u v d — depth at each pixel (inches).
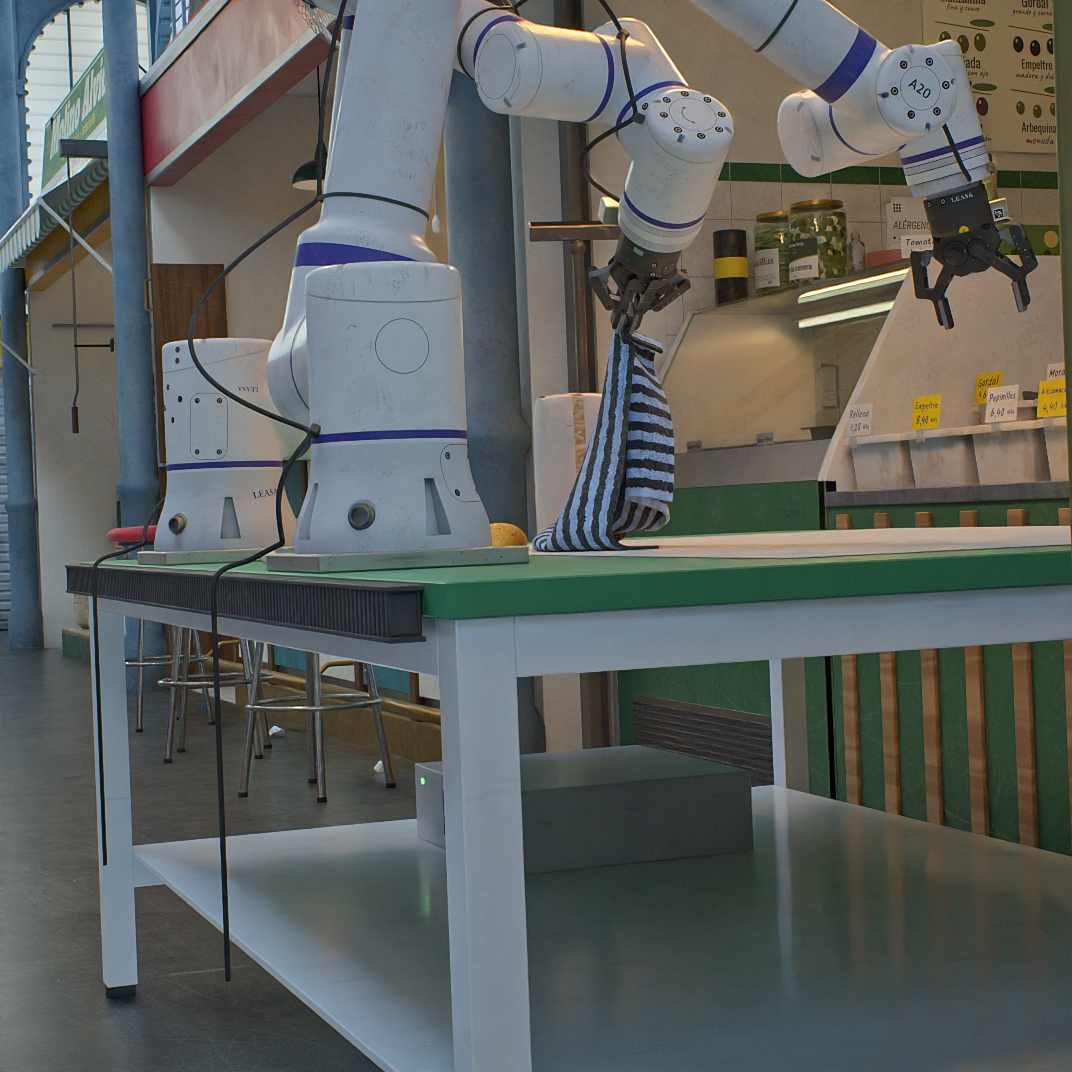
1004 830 139.46
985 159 94.89
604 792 115.69
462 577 63.55
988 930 94.76
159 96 356.16
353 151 86.38
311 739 229.20
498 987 60.56
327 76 88.47
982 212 95.21
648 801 116.66
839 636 64.79
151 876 128.77
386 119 86.16
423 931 99.47
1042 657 134.62
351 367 77.78
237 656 335.60
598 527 94.46
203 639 372.55
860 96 87.67
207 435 106.62
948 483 147.71
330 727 282.86
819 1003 82.14
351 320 77.74
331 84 372.40
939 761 146.36
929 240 169.75
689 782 117.60
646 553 86.17
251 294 377.62
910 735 150.15
